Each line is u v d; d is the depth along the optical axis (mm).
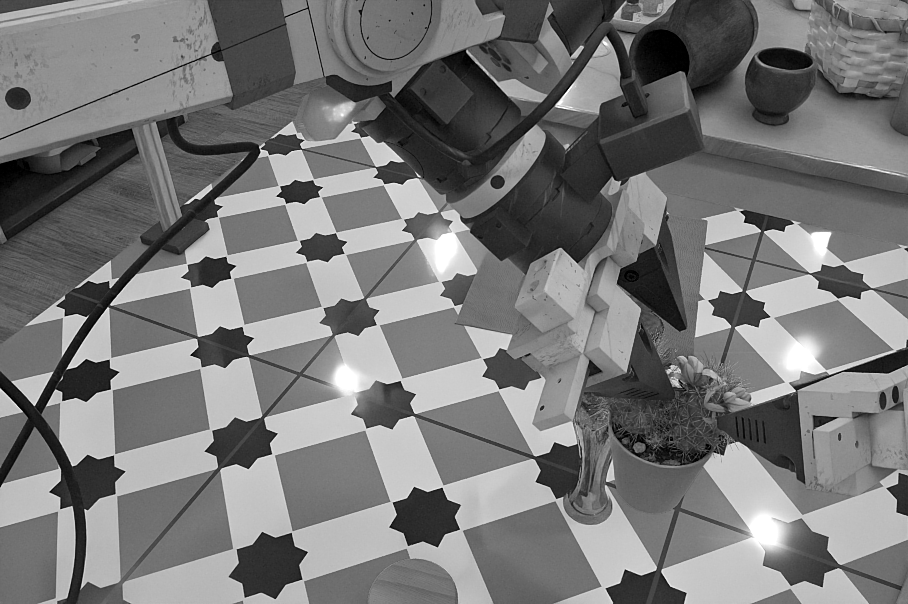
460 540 665
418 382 804
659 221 442
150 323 876
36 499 700
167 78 251
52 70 229
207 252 974
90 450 741
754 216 1022
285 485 709
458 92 345
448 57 351
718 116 1124
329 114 351
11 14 223
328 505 692
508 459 728
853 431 302
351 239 992
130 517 685
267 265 953
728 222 1012
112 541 667
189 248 981
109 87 241
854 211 1099
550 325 363
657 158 356
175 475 718
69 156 2523
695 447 457
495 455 732
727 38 1110
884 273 930
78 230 2281
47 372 819
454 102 346
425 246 979
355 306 894
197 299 906
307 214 1035
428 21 298
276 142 1180
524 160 369
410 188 1080
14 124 230
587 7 367
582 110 1143
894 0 1209
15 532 674
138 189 2445
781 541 661
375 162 1133
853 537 663
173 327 870
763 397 784
